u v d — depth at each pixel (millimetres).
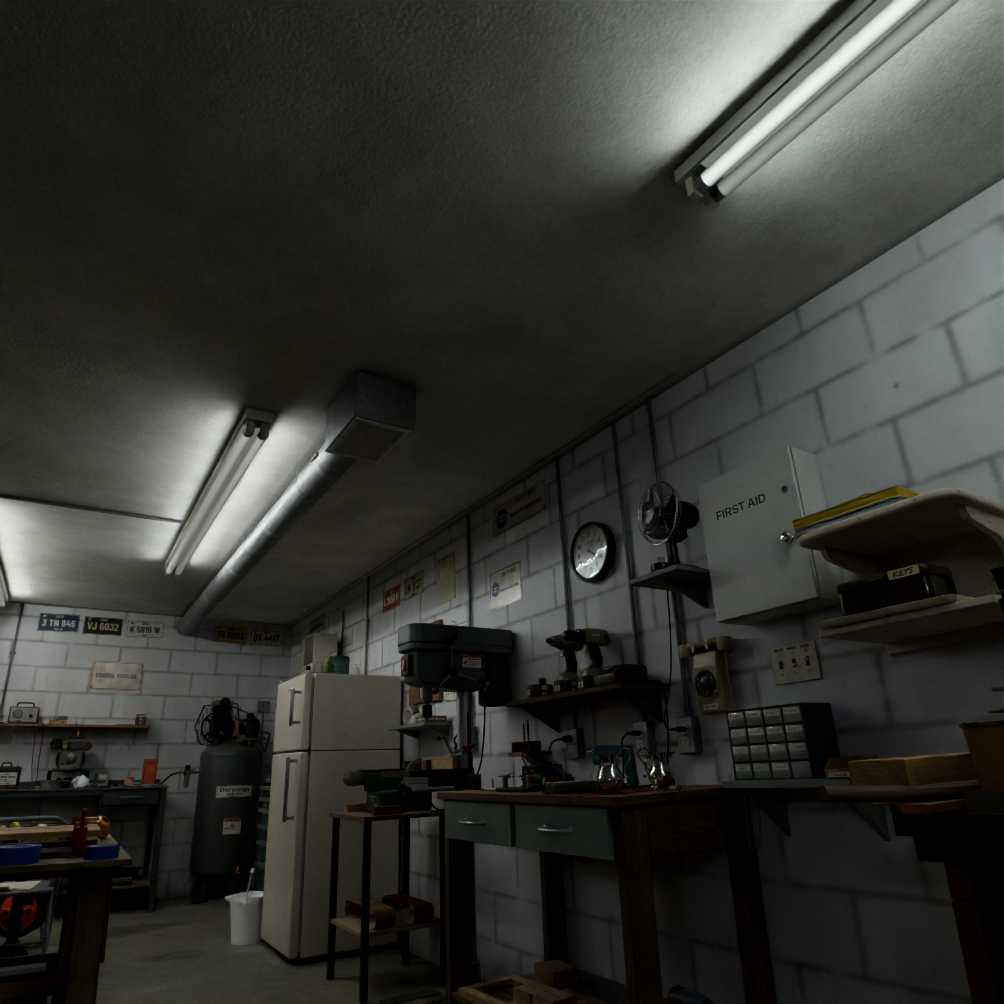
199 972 3345
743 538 2060
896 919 1632
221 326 2188
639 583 2294
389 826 3922
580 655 2859
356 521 3962
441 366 2464
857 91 1471
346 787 3865
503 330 2273
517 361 2452
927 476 1763
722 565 2111
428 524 4057
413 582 4425
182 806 5688
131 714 5712
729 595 2068
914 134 1580
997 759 679
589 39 1349
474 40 1343
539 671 3087
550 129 1547
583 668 2828
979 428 1671
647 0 1279
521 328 2266
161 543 4207
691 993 1980
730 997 1978
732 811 1981
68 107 1431
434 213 1776
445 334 2281
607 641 2695
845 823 1787
